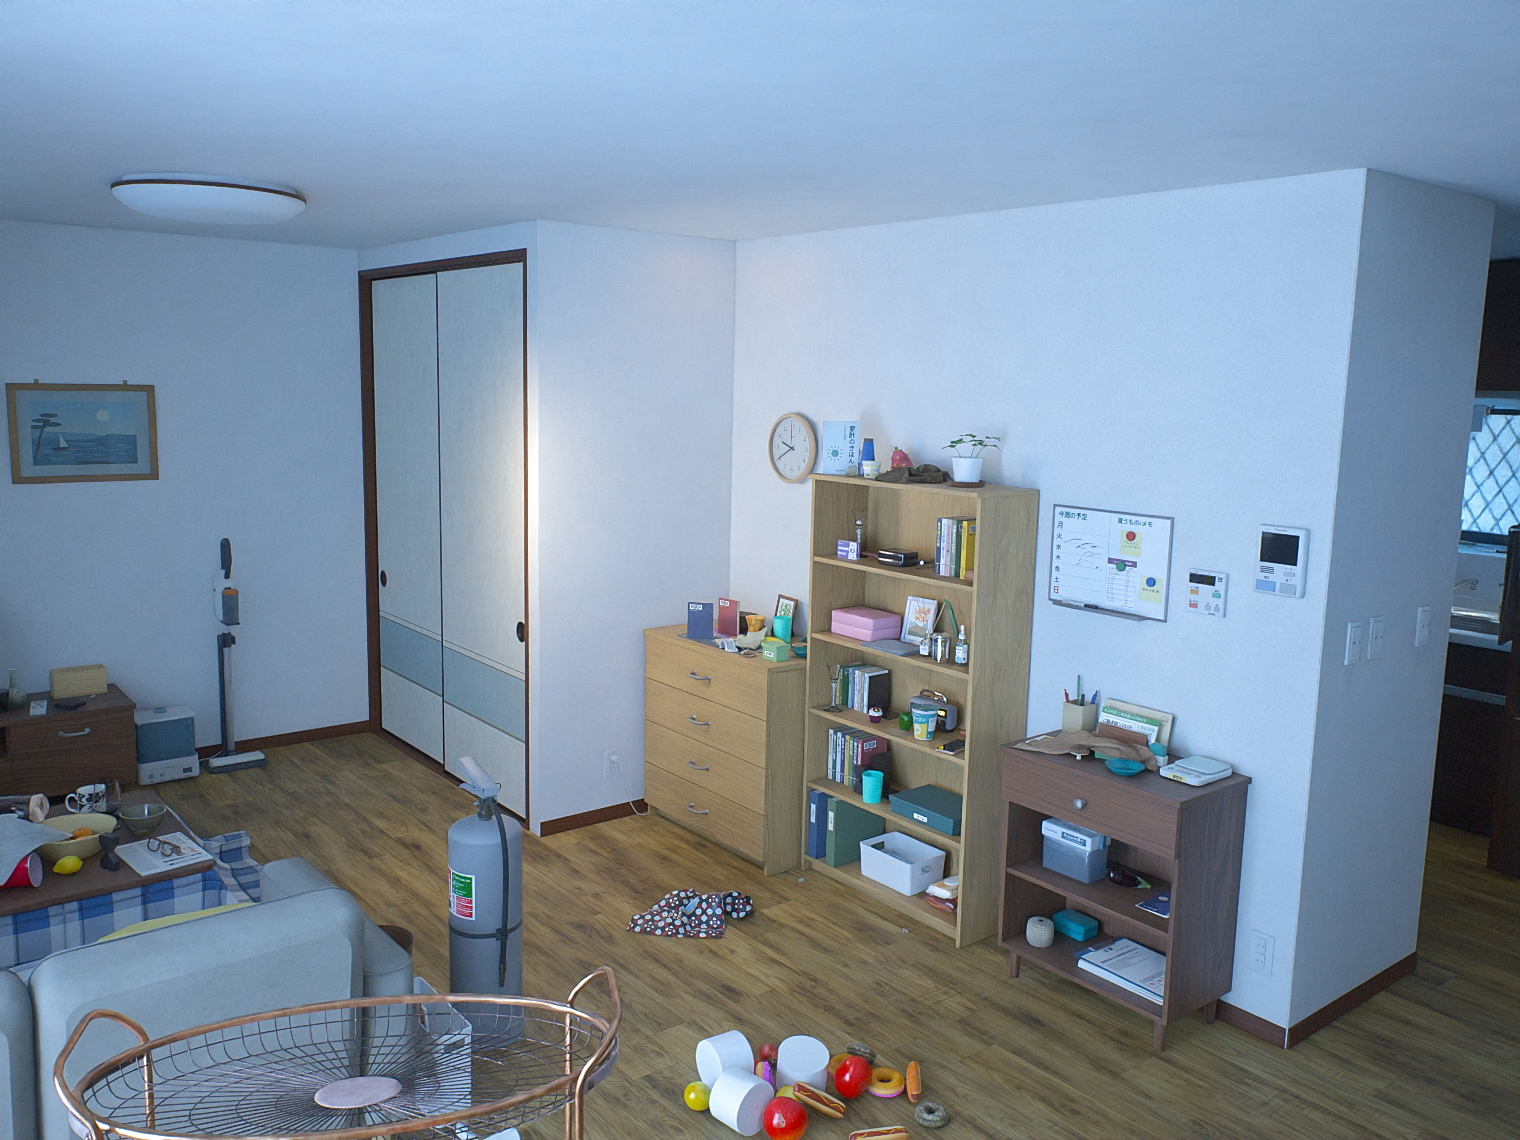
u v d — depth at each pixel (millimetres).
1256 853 3479
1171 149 2925
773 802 4525
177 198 3670
